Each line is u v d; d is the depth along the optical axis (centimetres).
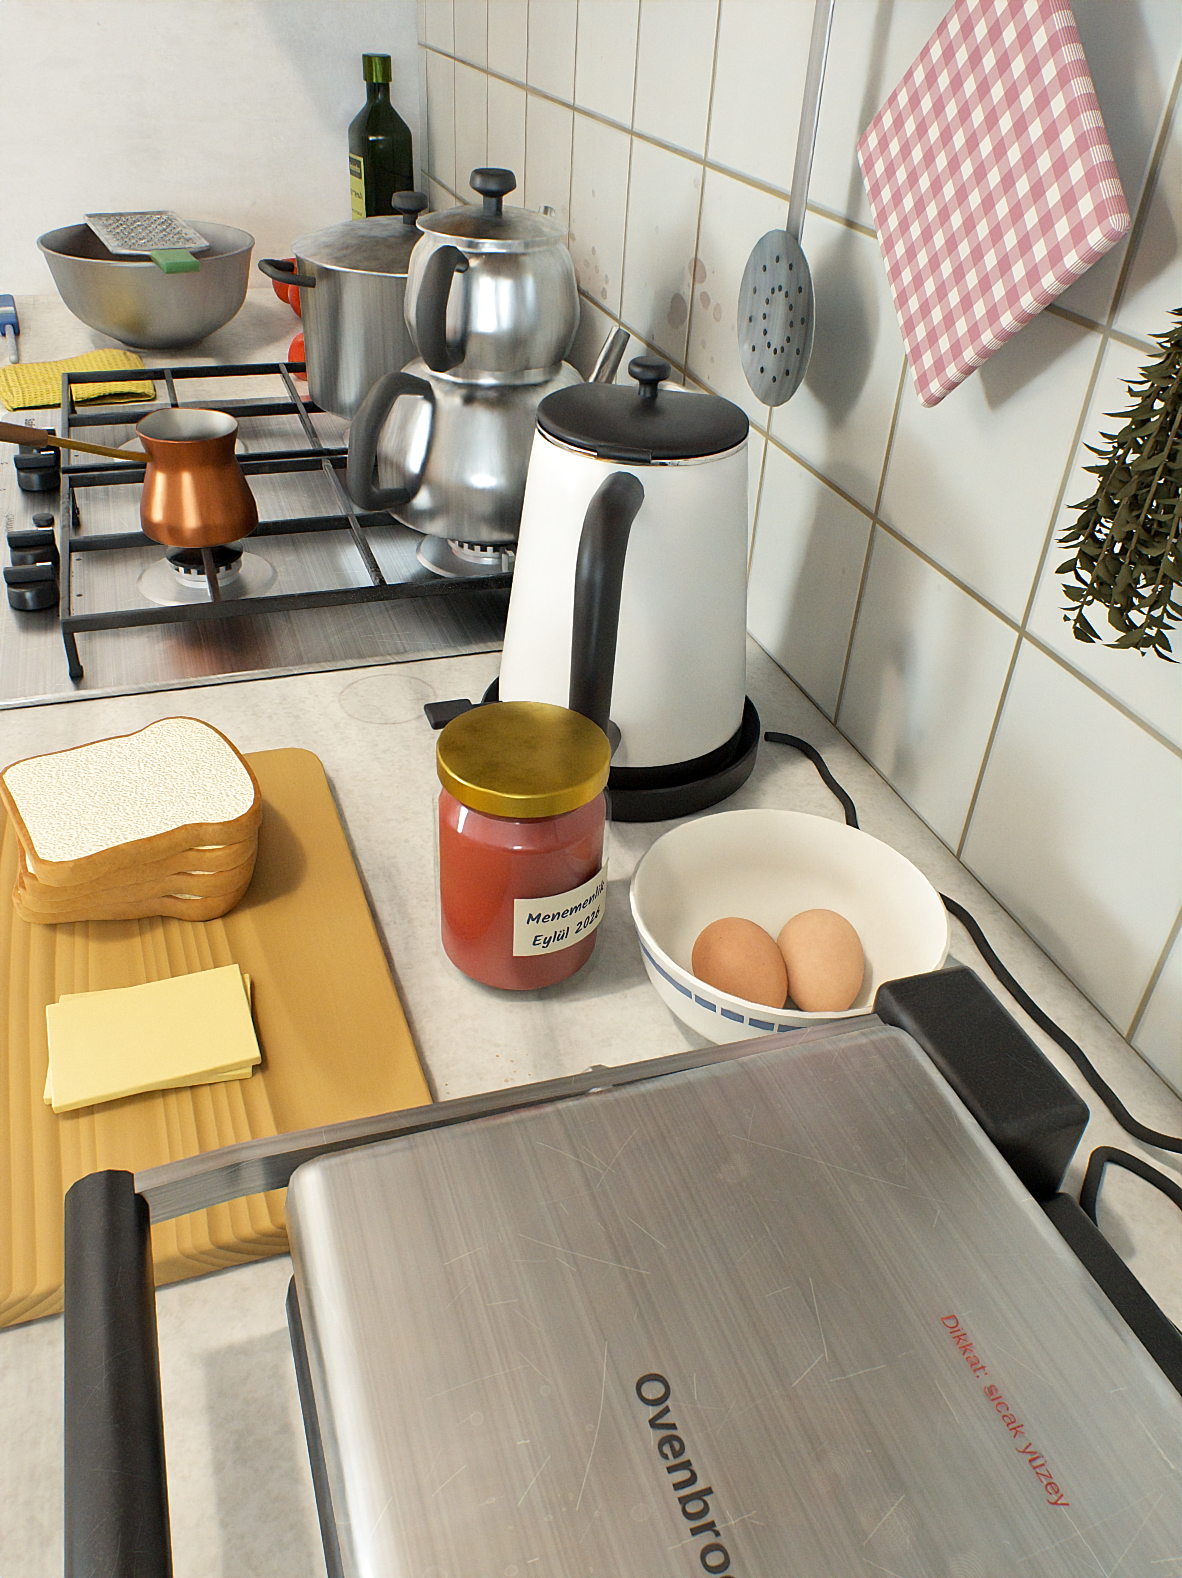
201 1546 40.0
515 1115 41.7
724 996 52.6
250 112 160.5
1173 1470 32.8
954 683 69.7
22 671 82.9
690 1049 58.9
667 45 92.3
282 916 62.5
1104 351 55.2
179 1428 43.1
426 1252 37.0
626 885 68.7
